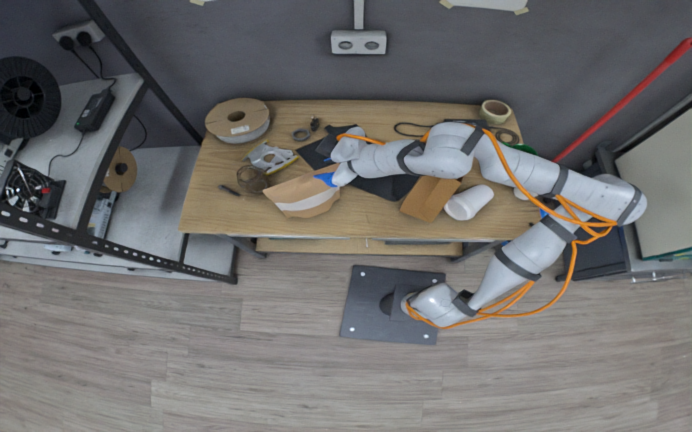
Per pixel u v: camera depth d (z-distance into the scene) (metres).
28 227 0.456
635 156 1.027
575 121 1.077
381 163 0.534
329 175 0.639
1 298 1.540
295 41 0.792
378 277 1.551
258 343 1.454
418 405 1.315
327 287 1.553
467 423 1.264
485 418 1.269
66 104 0.715
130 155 1.050
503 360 1.380
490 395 1.314
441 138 0.445
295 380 1.381
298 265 1.599
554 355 1.370
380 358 1.413
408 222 0.884
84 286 1.572
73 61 0.788
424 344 1.420
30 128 0.595
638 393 1.239
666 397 1.205
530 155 0.451
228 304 1.530
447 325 0.652
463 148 0.434
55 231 0.566
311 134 1.006
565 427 1.210
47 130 0.649
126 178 1.040
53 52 0.730
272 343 1.453
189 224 0.900
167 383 1.371
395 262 1.590
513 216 0.881
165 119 1.186
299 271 1.587
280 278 1.576
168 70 0.892
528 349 1.392
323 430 1.279
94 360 1.409
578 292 1.488
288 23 0.722
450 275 1.556
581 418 1.221
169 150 1.188
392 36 0.763
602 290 1.482
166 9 0.640
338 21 0.715
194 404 1.330
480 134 0.441
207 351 1.439
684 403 1.173
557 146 1.284
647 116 0.961
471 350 1.409
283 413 1.316
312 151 0.979
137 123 1.204
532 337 1.415
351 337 1.444
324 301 1.527
